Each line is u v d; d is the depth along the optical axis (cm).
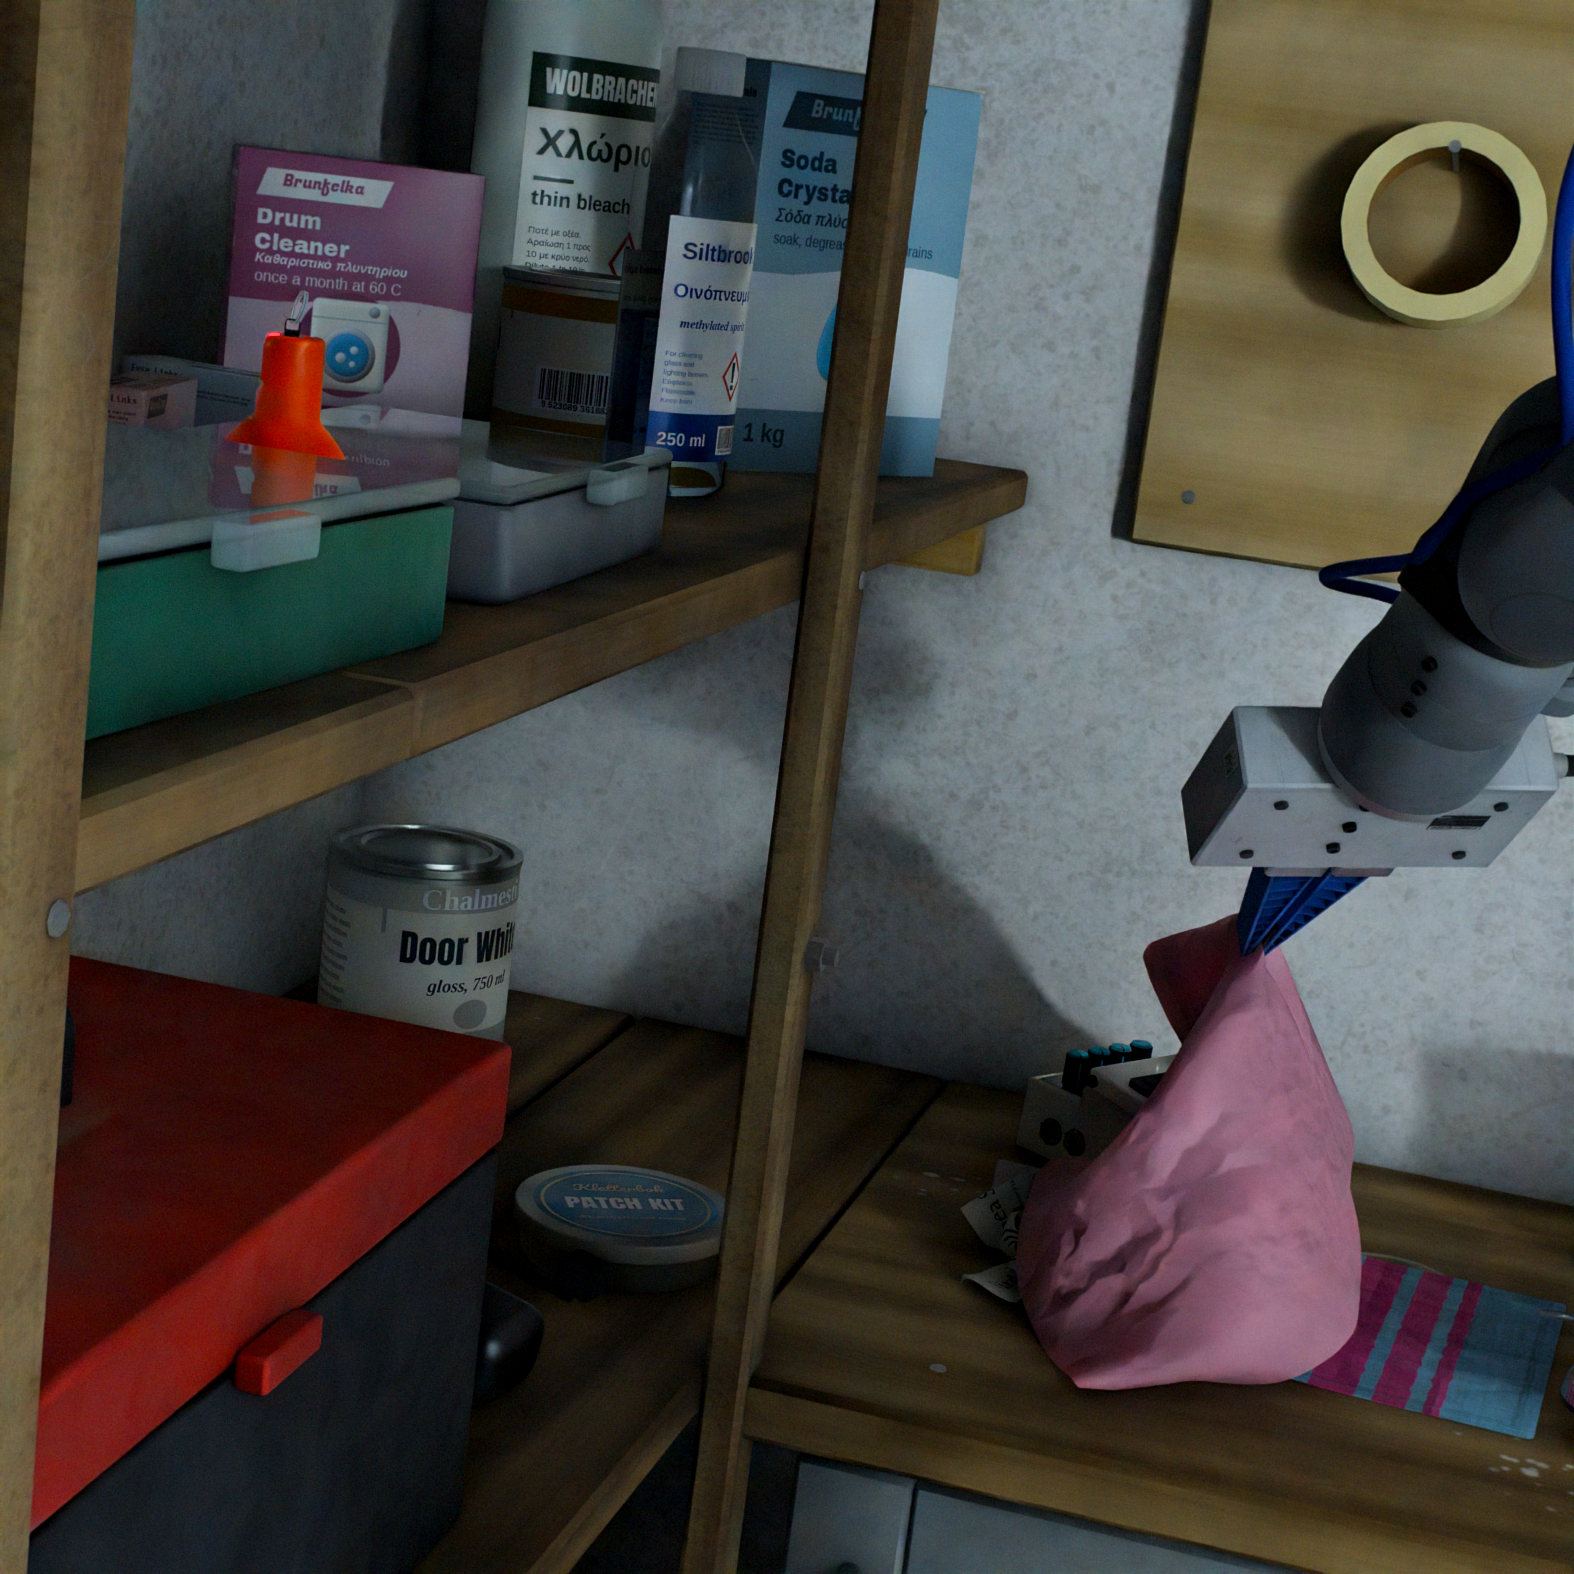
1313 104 152.1
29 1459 59.9
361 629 79.9
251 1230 83.9
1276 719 117.5
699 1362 124.9
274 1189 87.2
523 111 148.7
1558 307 92.2
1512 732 109.8
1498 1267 148.8
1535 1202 159.7
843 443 114.7
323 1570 94.0
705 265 123.6
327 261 127.6
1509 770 118.1
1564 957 158.1
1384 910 160.4
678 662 169.3
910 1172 152.0
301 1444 90.0
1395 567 107.7
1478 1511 119.8
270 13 146.6
